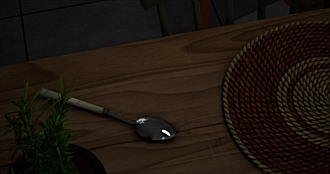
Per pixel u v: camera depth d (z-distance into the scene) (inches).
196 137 35.84
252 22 41.23
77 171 28.28
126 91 37.85
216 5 84.52
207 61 39.23
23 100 24.25
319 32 40.36
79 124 36.41
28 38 81.14
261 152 34.92
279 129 35.86
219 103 37.28
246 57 39.20
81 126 36.33
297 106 36.81
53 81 38.34
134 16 83.35
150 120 35.81
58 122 27.51
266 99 37.16
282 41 39.97
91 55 39.58
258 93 37.41
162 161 34.89
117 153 35.22
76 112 36.93
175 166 34.70
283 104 36.93
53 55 79.34
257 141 35.37
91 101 37.41
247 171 34.47
